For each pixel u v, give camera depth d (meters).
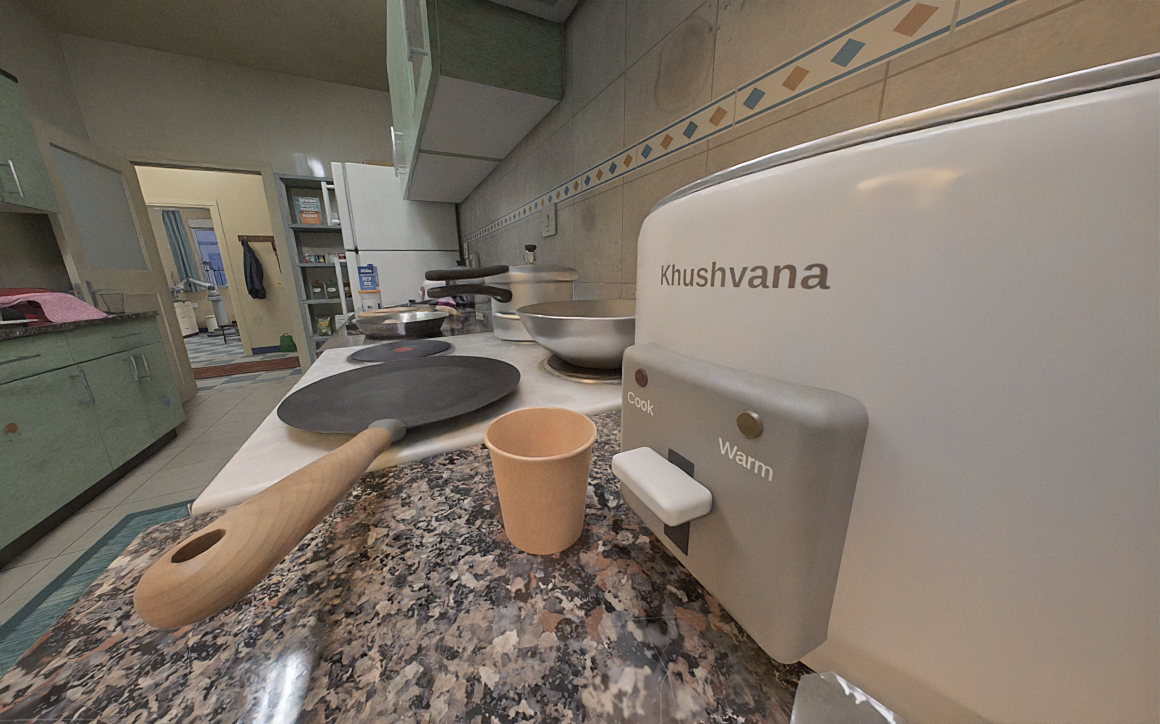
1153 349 0.055
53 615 1.056
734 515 0.101
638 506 0.149
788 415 0.083
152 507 1.564
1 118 1.651
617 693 0.115
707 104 0.488
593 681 0.118
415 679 0.121
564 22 0.778
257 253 4.697
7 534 1.217
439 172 1.383
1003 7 0.257
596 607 0.144
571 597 0.149
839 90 0.352
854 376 0.082
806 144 0.087
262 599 0.153
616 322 0.367
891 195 0.072
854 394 0.082
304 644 0.134
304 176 2.881
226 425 2.451
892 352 0.076
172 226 6.746
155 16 2.317
